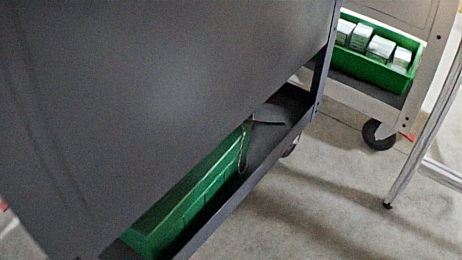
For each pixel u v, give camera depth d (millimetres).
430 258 802
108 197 369
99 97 299
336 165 1062
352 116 1236
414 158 798
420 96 862
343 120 1219
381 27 1260
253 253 839
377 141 1076
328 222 908
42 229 296
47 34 225
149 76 344
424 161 786
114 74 303
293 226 899
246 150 807
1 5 184
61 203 307
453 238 842
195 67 404
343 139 1147
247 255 834
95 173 335
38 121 253
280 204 953
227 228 892
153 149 405
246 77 524
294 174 1033
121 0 270
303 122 927
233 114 542
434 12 717
